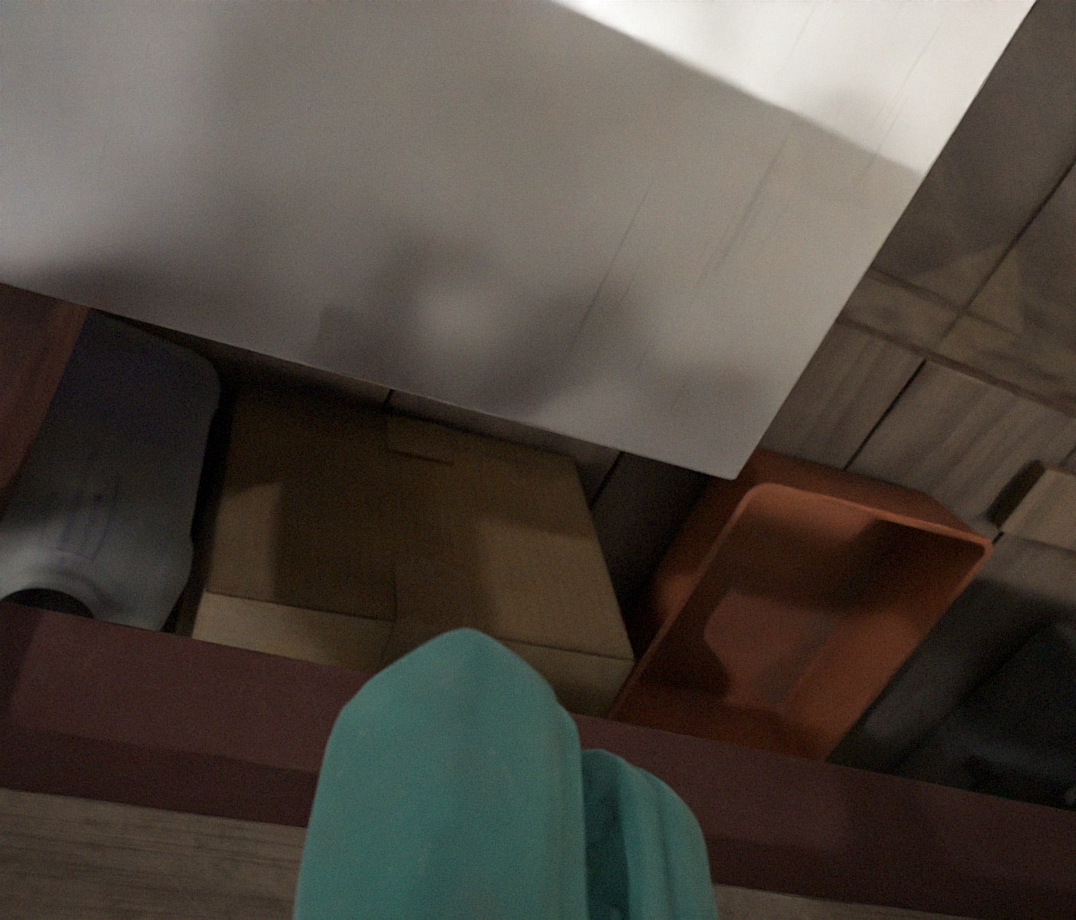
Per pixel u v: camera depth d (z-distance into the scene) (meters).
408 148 0.274
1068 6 0.865
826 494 0.795
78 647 0.263
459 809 0.062
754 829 0.320
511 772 0.065
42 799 0.176
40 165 0.262
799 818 0.333
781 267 0.313
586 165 0.285
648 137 0.283
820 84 0.281
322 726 0.278
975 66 0.285
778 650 0.986
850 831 0.339
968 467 0.886
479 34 0.260
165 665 0.271
